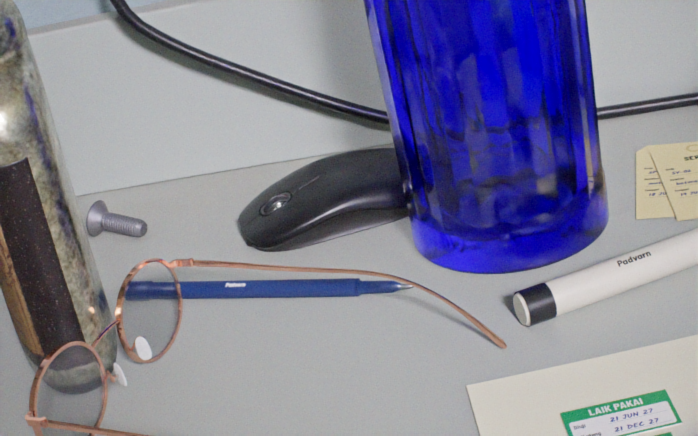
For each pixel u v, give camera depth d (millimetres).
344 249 610
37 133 485
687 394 454
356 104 683
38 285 503
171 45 661
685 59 683
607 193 611
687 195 590
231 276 607
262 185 695
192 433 495
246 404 507
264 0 676
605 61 686
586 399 465
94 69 695
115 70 695
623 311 515
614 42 681
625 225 579
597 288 517
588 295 516
